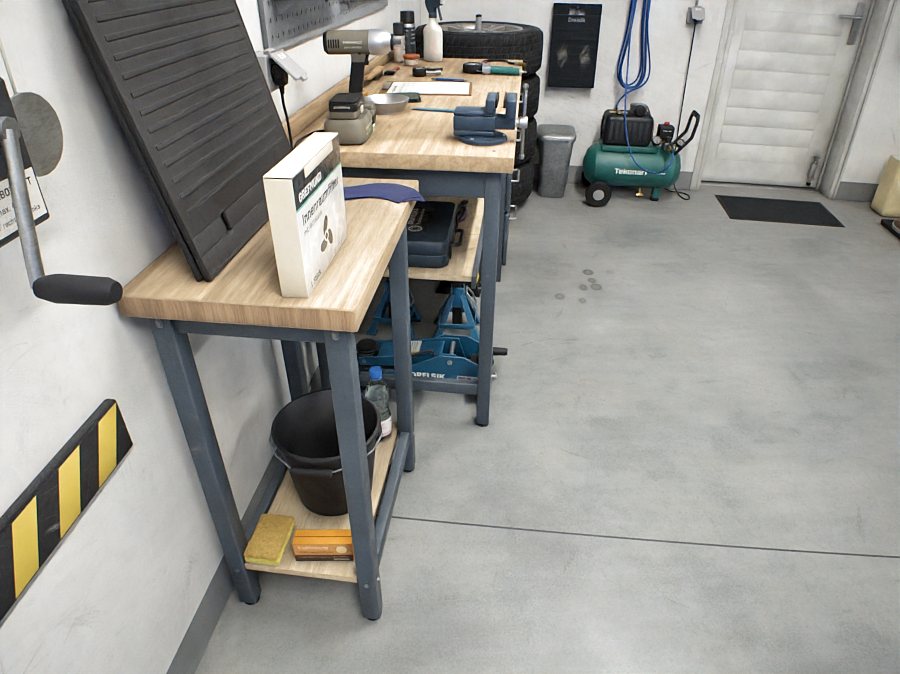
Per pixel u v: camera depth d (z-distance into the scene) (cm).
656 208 356.1
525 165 339.4
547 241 315.5
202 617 130.2
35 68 74.2
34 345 78.2
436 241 171.2
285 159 88.1
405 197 126.1
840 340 238.3
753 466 180.3
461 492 172.3
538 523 163.1
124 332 97.7
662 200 367.4
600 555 154.3
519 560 153.2
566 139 343.8
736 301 264.1
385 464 159.4
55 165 66.7
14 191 54.6
